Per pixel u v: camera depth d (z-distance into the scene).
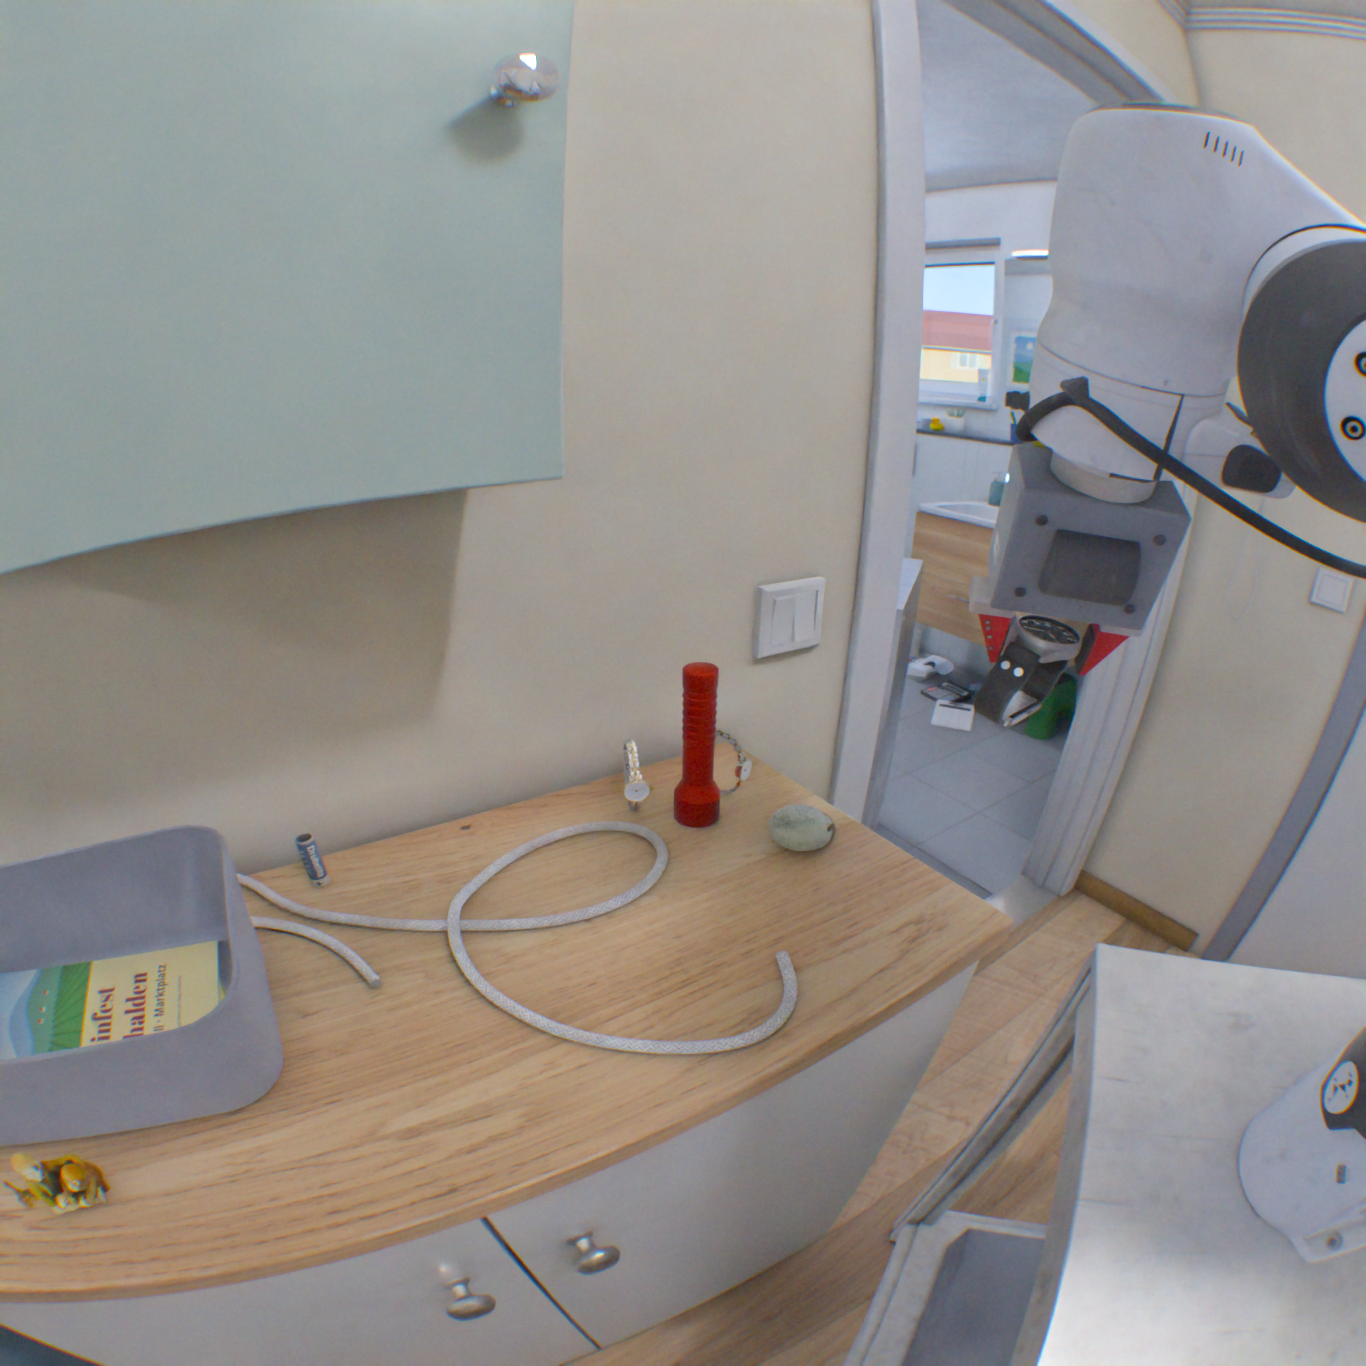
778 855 0.557
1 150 0.128
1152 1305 0.219
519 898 0.501
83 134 0.152
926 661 3.090
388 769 0.554
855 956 0.450
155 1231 0.207
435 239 0.275
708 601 0.665
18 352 0.190
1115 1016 0.455
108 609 0.383
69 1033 0.307
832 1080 0.449
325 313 0.266
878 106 0.508
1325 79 0.523
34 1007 0.317
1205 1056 0.400
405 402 0.307
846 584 0.757
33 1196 0.192
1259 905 1.279
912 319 0.638
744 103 0.452
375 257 0.265
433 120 0.241
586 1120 0.327
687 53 0.403
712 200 0.487
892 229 0.576
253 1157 0.272
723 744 0.727
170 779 0.451
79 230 0.180
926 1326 0.591
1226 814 1.347
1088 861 1.704
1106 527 0.298
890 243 0.582
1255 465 0.239
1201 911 1.428
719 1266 0.623
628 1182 0.362
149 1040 0.244
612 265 0.475
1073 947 1.534
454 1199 0.272
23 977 0.337
